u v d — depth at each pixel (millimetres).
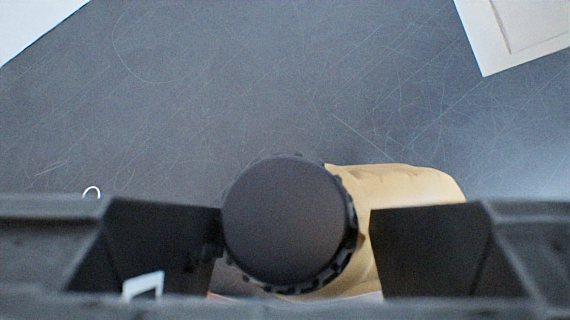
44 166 423
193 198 387
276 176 133
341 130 384
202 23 444
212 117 409
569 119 354
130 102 429
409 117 377
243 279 129
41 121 441
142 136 415
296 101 400
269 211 130
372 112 384
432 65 388
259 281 125
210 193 386
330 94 396
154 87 430
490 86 373
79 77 450
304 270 123
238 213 132
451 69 384
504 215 55
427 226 83
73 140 427
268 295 351
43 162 425
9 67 470
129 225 67
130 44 452
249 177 135
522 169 348
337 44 411
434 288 78
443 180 188
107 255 59
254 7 440
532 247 53
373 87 391
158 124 416
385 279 121
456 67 384
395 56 397
